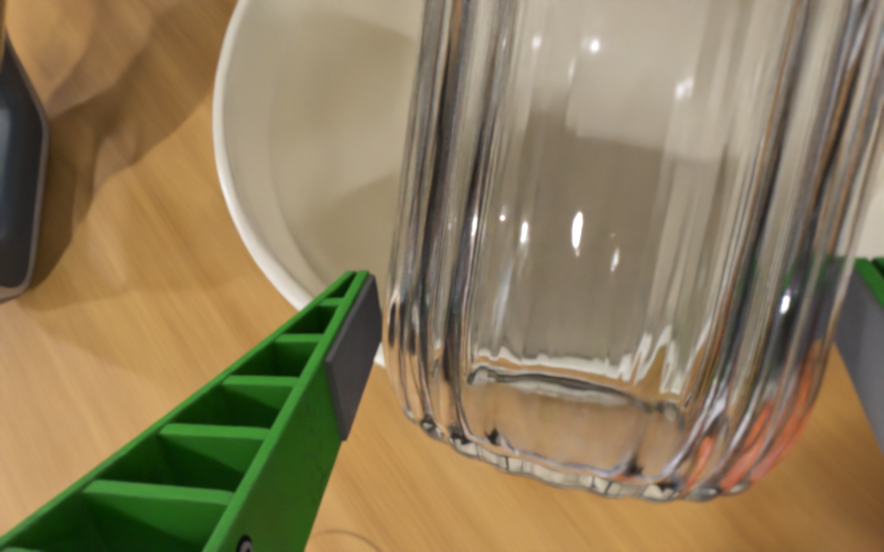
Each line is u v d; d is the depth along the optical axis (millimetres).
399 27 311
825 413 273
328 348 106
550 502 297
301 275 228
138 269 402
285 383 99
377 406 334
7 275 404
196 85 424
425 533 311
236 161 240
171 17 446
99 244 417
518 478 304
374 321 125
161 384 377
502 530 301
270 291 370
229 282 380
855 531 260
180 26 442
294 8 267
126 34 456
